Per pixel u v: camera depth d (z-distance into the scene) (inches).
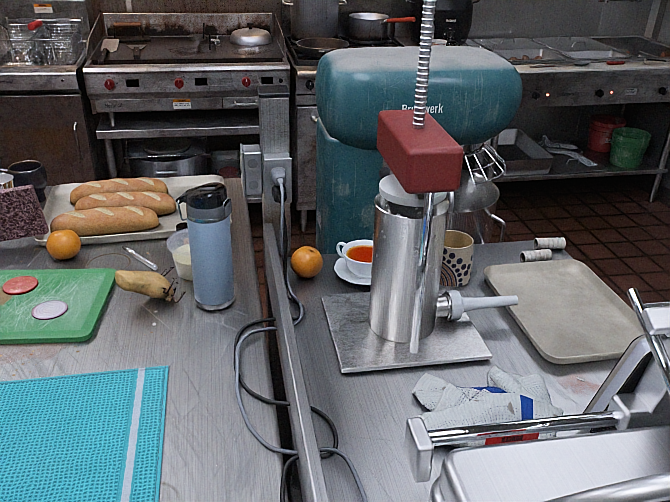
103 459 38.51
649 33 159.23
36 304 51.51
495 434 35.45
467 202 77.01
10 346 47.72
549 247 61.67
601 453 33.20
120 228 62.30
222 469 38.16
